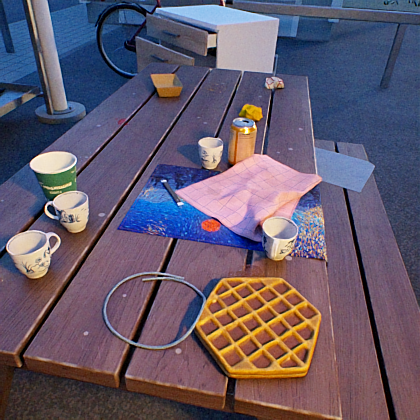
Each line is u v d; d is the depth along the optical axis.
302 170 0.960
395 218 2.045
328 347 0.538
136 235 0.723
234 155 0.933
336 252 1.146
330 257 1.126
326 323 0.573
